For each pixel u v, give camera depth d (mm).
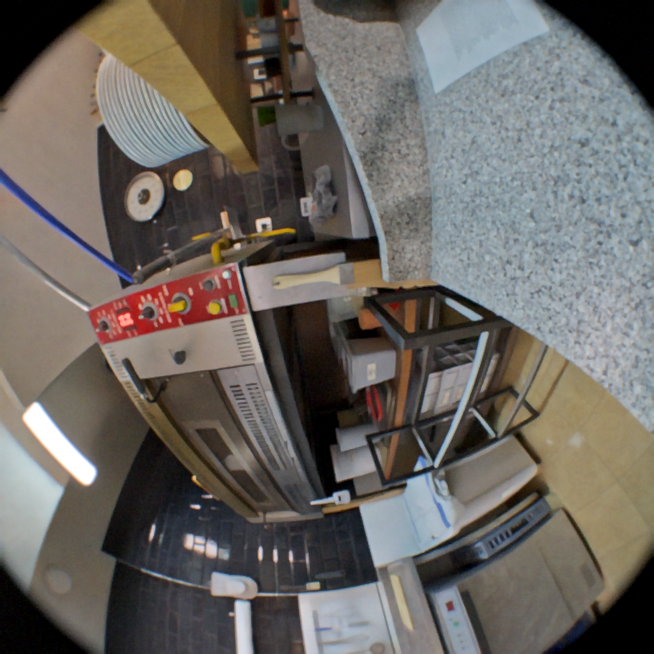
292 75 704
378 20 126
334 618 587
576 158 69
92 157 683
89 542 525
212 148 967
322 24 135
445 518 605
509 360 1002
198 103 150
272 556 901
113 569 545
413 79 209
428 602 395
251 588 670
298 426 733
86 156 624
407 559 597
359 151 281
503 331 876
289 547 964
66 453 567
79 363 904
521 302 201
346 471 1200
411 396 1285
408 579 518
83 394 889
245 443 697
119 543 708
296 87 669
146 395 454
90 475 677
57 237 592
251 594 634
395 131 266
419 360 987
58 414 637
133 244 1137
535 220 150
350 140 274
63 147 394
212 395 582
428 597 408
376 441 1230
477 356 471
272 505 997
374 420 1169
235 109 245
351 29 144
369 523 1069
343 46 170
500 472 713
